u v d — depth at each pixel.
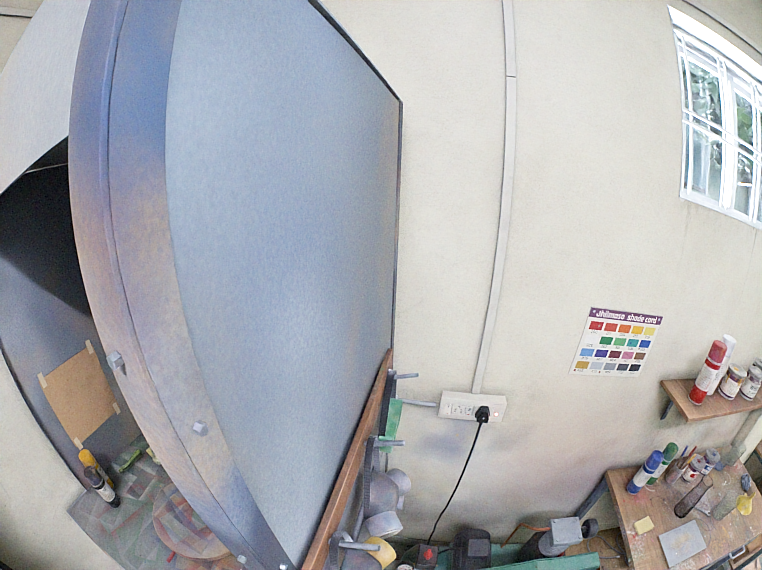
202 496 0.137
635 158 0.597
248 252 0.185
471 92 0.643
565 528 0.731
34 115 0.069
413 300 0.864
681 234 0.624
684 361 0.743
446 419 0.994
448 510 1.207
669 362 0.759
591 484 1.015
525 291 0.793
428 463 1.094
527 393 0.902
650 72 0.486
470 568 0.783
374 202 0.503
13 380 0.462
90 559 0.528
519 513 1.151
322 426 0.349
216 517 0.148
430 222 0.781
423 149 0.719
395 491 0.543
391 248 0.707
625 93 0.538
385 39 0.625
